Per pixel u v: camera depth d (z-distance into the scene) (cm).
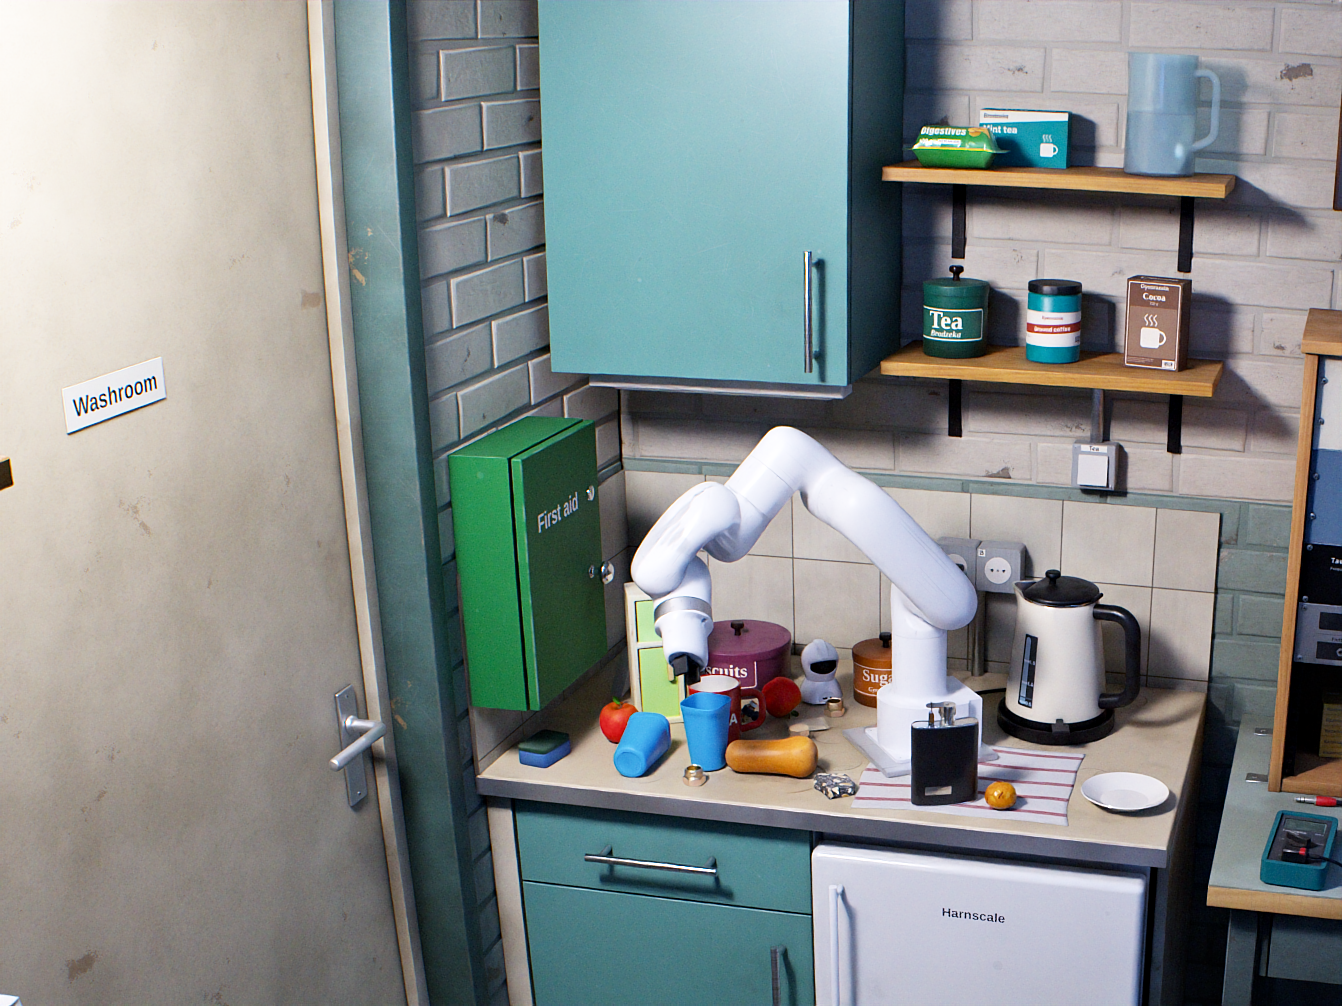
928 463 281.1
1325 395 237.5
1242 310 264.1
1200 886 304.8
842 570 289.9
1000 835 238.5
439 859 242.7
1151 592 283.4
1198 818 299.4
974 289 255.2
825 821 241.8
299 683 213.9
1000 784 242.8
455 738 238.1
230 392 191.3
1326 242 257.5
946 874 242.6
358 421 216.6
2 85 145.9
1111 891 239.8
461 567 234.7
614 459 286.5
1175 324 253.3
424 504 221.9
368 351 213.3
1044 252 265.0
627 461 288.8
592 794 245.8
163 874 188.9
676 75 232.2
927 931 246.7
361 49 197.5
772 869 249.6
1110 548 281.5
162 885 188.9
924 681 254.5
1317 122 250.6
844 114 231.3
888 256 260.4
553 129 237.6
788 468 230.7
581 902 257.0
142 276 172.1
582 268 245.4
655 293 245.4
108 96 161.4
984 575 282.0
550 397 259.3
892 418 279.0
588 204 241.4
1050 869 242.6
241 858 204.6
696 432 284.8
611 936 258.6
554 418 249.3
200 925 197.1
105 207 164.2
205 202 180.9
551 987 264.2
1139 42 249.7
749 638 280.5
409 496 220.7
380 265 208.4
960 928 245.7
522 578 234.1
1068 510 280.0
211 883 198.7
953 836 239.7
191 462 185.8
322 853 223.5
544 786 246.5
